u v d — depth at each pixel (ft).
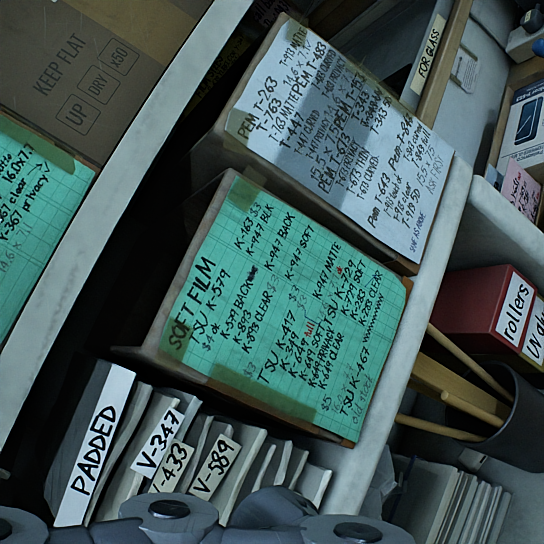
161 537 0.233
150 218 1.438
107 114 0.898
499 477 1.501
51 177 0.812
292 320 0.946
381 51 1.833
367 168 1.066
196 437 0.897
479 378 1.431
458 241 1.410
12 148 0.789
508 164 1.813
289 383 0.926
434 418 1.866
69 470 0.827
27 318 0.726
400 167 1.104
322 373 0.959
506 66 2.734
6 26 0.828
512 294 1.345
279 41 1.008
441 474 1.328
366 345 1.009
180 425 0.860
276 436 1.223
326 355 0.969
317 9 1.891
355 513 0.963
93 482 0.785
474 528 1.326
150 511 0.252
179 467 0.837
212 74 1.894
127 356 0.992
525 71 2.588
